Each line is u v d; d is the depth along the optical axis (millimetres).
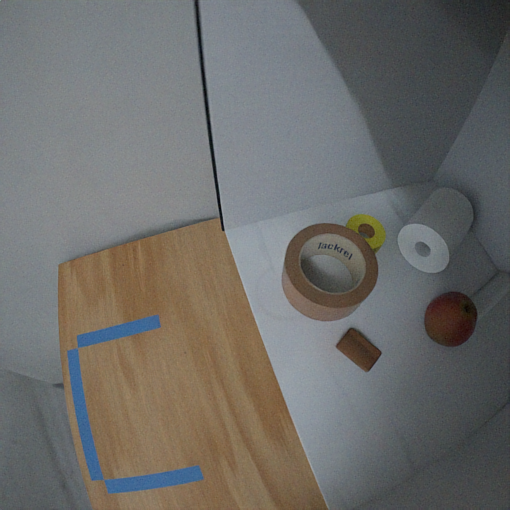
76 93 222
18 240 333
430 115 339
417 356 319
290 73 239
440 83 292
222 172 318
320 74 248
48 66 186
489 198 372
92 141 274
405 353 322
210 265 388
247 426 283
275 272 378
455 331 280
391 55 245
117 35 194
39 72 186
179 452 262
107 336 328
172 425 279
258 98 253
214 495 238
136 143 300
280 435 278
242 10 177
